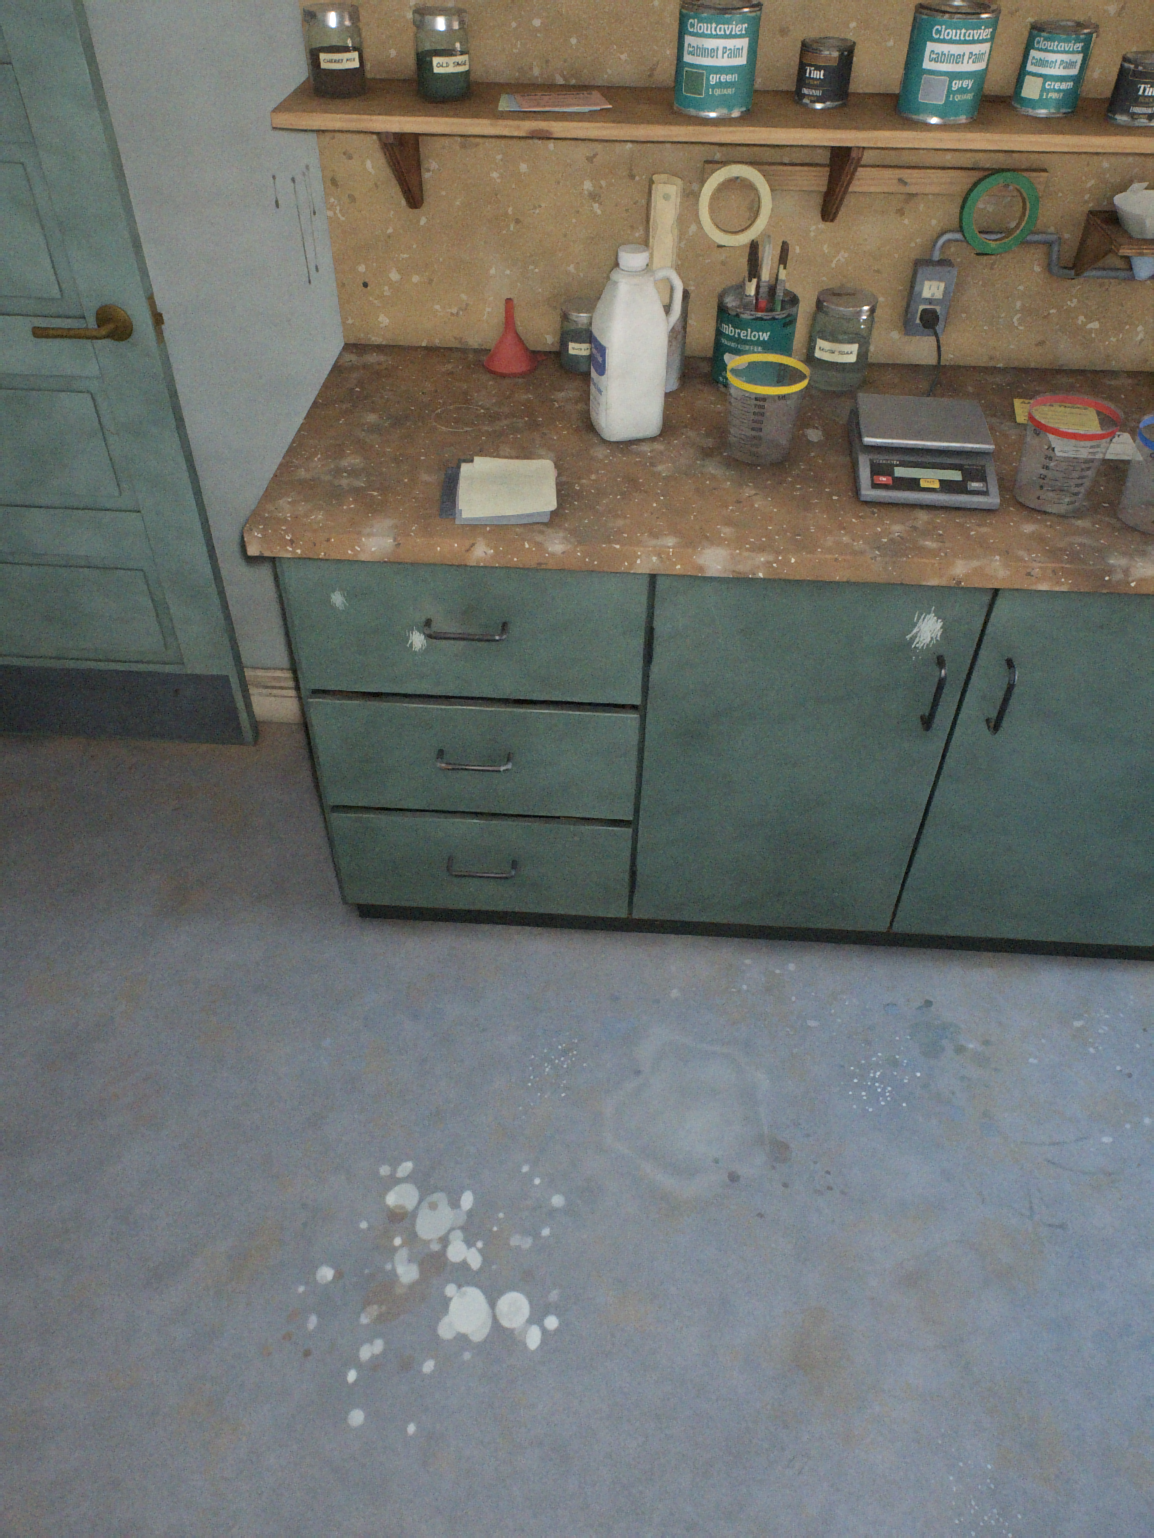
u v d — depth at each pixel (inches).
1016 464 64.89
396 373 73.10
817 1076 75.04
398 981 80.29
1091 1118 73.08
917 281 70.06
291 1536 55.52
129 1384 60.49
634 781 69.78
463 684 65.32
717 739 67.05
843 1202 68.56
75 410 77.91
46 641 91.78
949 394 71.89
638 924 83.26
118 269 71.18
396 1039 76.69
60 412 78.08
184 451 79.72
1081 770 67.05
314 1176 69.29
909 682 63.37
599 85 65.45
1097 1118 73.09
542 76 65.39
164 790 94.61
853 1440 58.98
